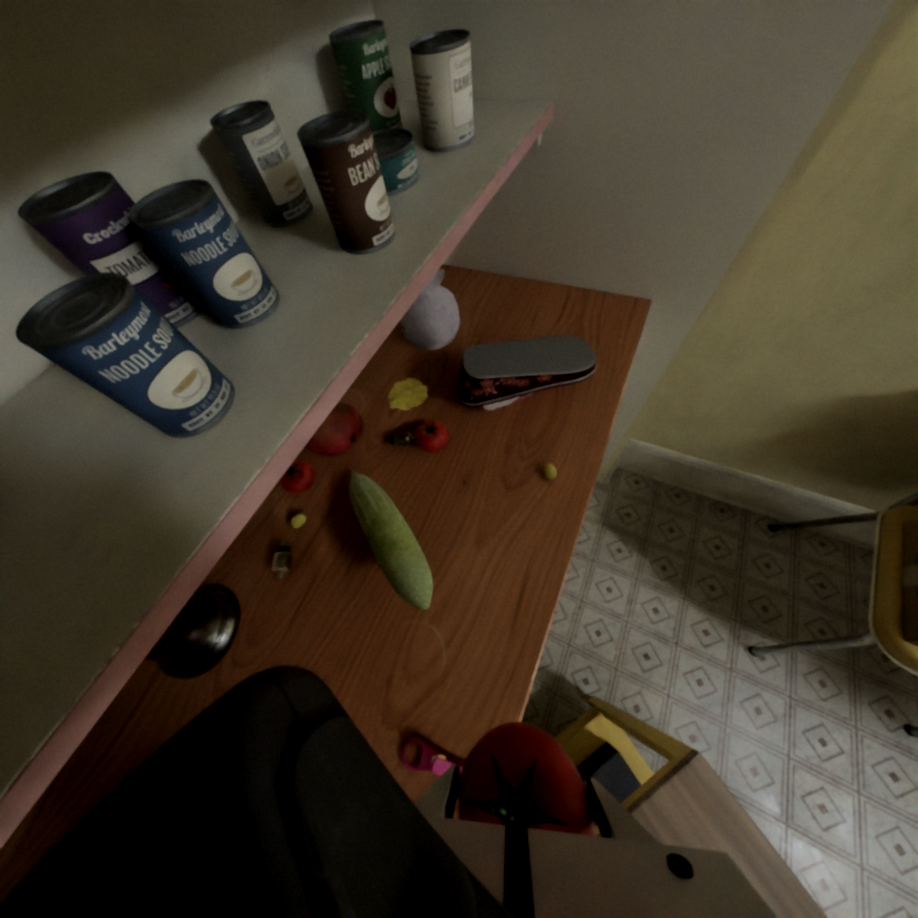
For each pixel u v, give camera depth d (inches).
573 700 42.30
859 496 41.04
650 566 48.67
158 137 14.63
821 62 16.09
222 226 11.14
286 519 22.54
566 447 22.48
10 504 10.54
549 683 43.47
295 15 17.75
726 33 16.59
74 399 12.67
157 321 8.99
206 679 18.37
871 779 35.82
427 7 20.41
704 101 18.62
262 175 15.45
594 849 3.87
